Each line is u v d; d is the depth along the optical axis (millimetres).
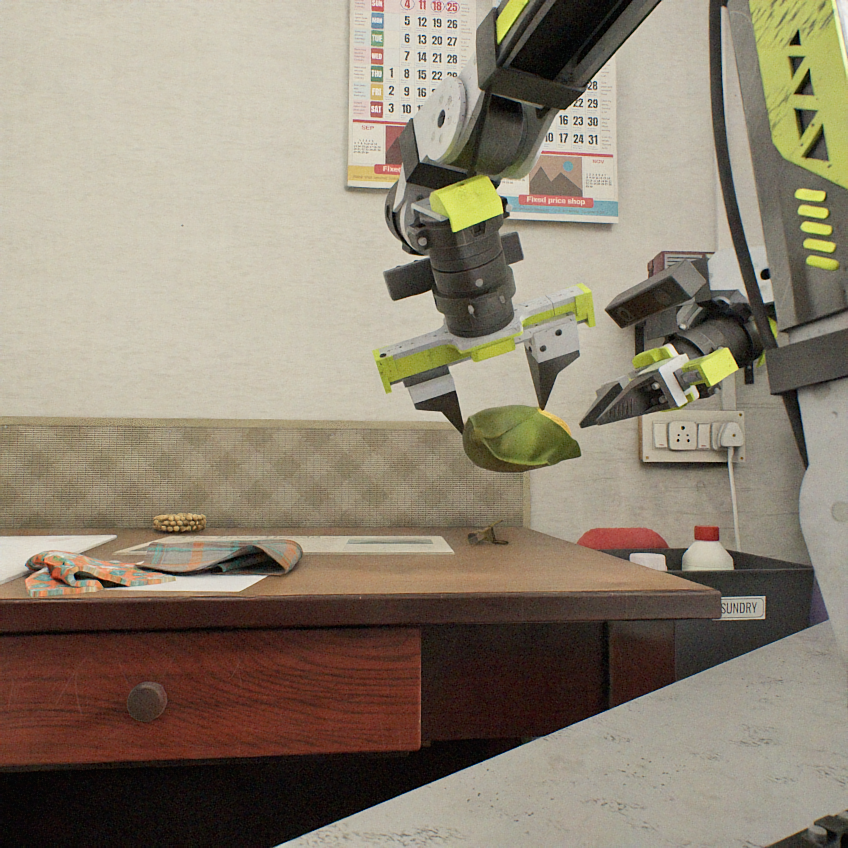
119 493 1099
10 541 836
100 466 1099
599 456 1194
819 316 217
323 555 737
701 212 1247
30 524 1082
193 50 1169
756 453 1225
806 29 223
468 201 465
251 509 1119
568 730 378
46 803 1007
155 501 1104
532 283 1203
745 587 818
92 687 495
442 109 462
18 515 1081
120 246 1133
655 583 559
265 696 507
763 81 237
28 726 488
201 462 1116
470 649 543
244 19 1182
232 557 612
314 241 1168
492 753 1052
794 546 1220
